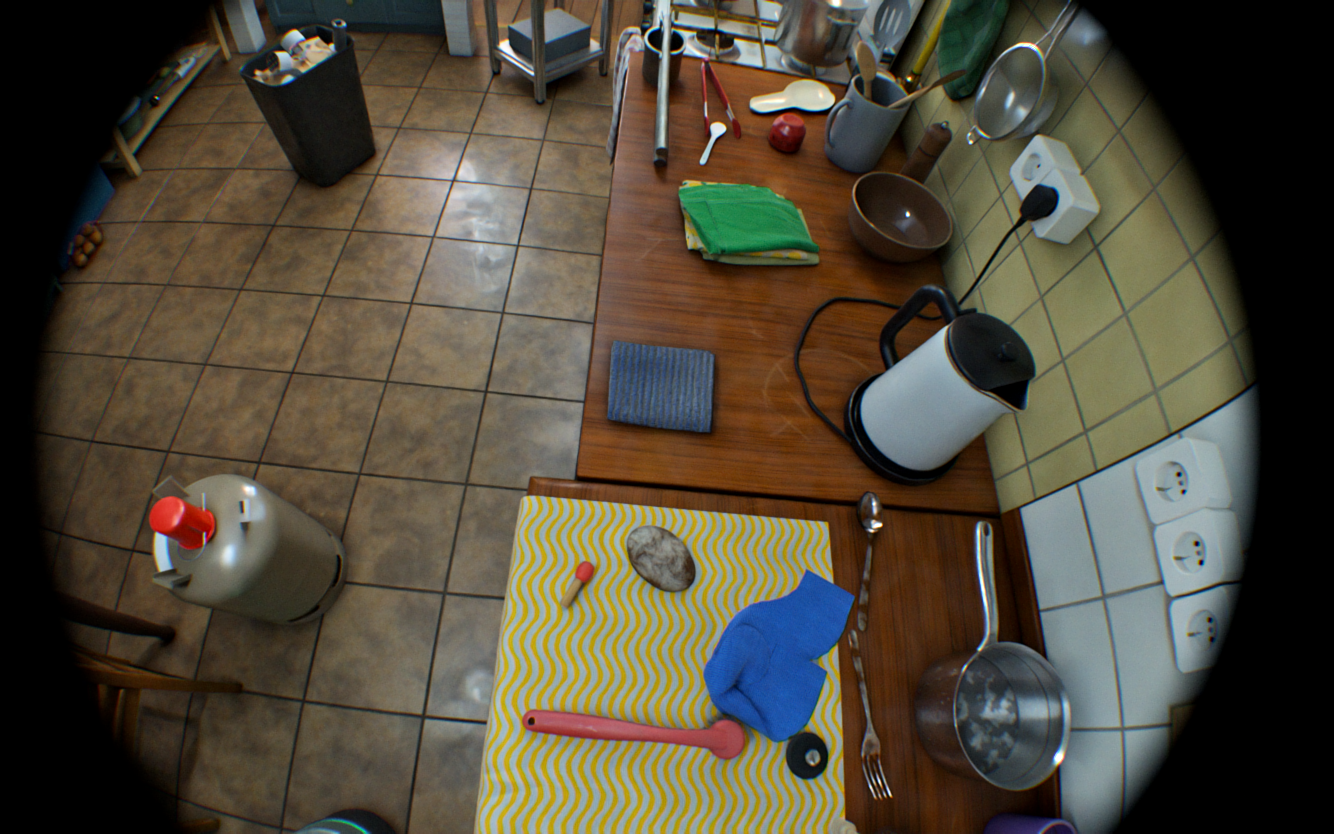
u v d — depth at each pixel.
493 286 1.950
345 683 1.349
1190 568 0.432
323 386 1.703
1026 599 0.678
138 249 1.852
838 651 0.648
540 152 2.292
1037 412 0.706
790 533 0.706
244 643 1.352
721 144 1.033
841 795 0.576
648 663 0.617
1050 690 0.581
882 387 0.720
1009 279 0.780
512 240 2.053
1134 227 0.553
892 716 0.621
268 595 1.132
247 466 1.560
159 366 1.659
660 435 0.745
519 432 1.717
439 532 1.553
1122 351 0.571
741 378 0.802
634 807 0.551
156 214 1.934
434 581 1.493
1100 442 0.596
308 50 1.727
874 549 0.711
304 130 1.805
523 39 2.297
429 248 1.995
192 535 0.970
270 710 1.292
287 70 1.650
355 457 1.616
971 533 0.737
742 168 1.009
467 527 1.569
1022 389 0.606
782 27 1.192
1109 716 0.521
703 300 0.857
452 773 1.294
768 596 0.667
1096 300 0.613
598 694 0.597
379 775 1.268
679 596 0.654
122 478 1.485
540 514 0.677
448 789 1.276
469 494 1.612
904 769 0.595
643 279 0.861
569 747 0.570
